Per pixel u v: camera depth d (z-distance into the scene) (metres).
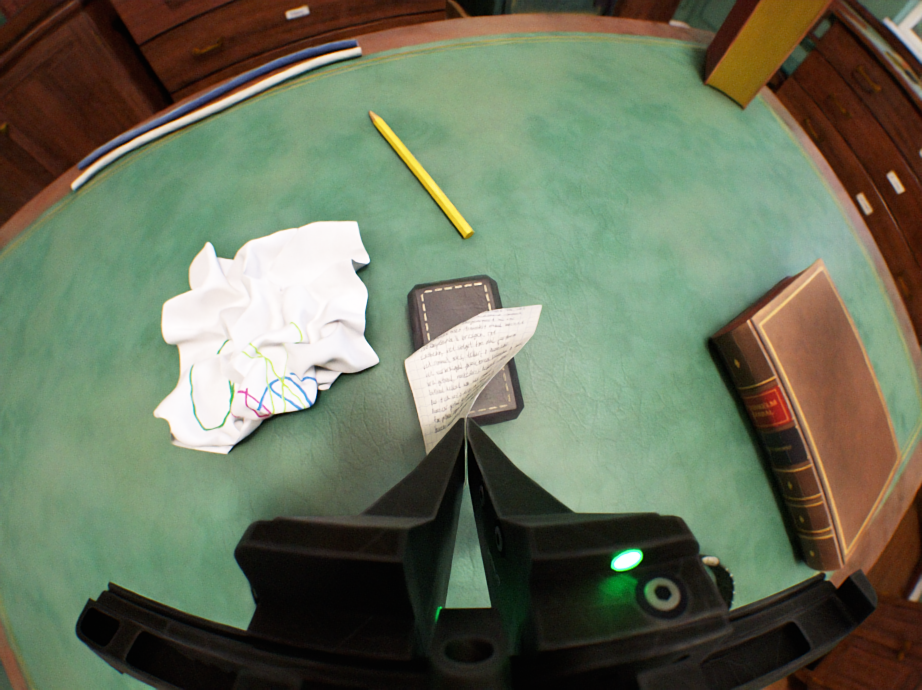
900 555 0.909
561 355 0.227
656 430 0.220
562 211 0.257
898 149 0.576
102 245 0.220
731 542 0.202
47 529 0.151
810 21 0.192
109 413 0.187
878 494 0.177
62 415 0.179
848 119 0.695
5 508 0.143
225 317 0.188
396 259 0.235
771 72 0.274
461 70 0.297
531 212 0.255
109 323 0.203
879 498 0.176
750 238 0.275
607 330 0.235
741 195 0.289
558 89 0.300
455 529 0.096
